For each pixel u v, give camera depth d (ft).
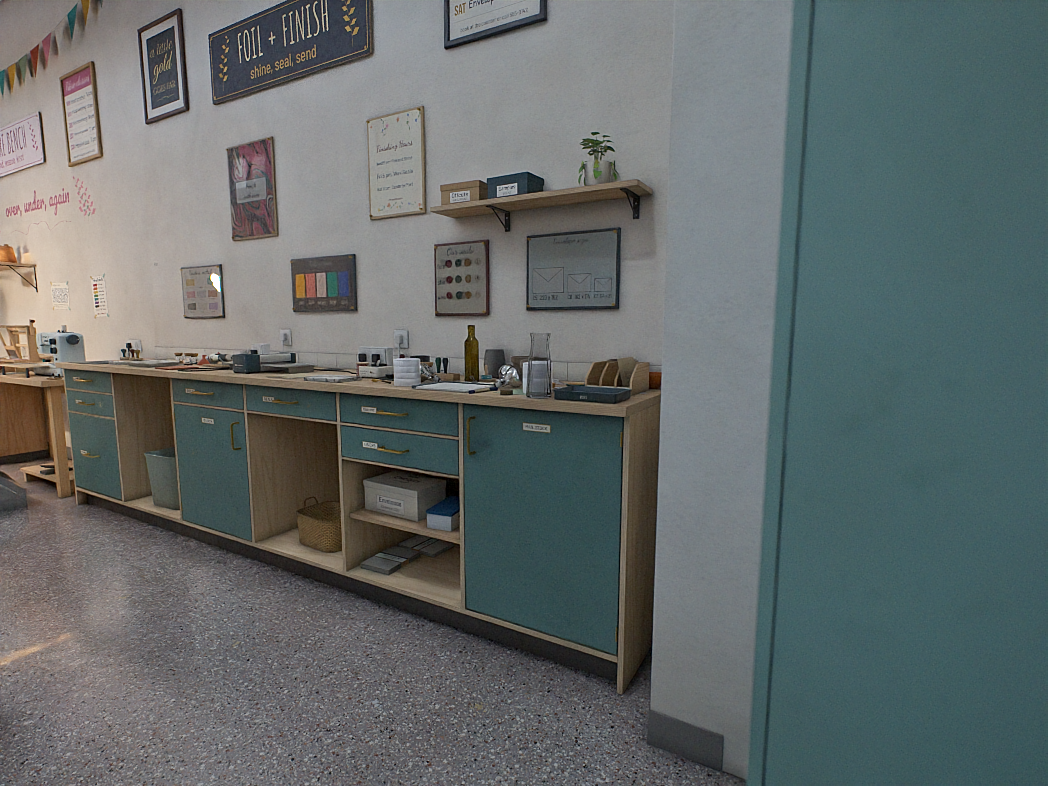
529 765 4.711
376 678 5.870
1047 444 1.662
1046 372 1.646
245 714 5.326
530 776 4.596
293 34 9.298
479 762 4.743
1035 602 1.716
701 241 4.271
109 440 10.514
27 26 14.056
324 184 9.406
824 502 1.981
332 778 4.575
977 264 1.698
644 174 6.692
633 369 6.343
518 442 5.907
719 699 4.592
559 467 5.690
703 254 4.274
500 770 4.658
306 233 9.757
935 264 1.749
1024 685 1.752
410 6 8.131
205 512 9.115
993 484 1.736
